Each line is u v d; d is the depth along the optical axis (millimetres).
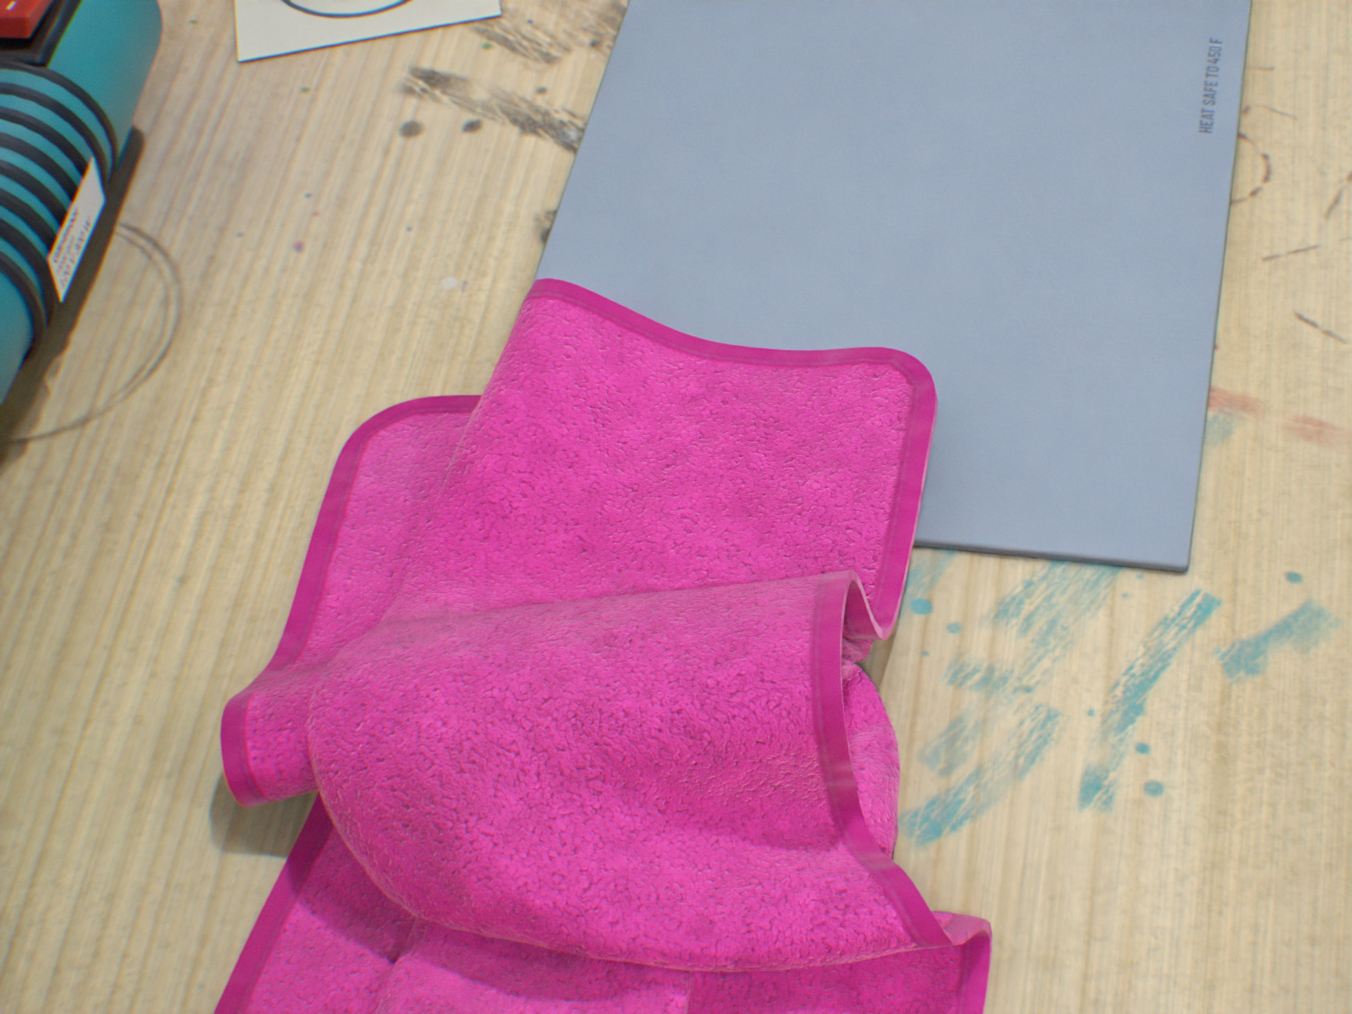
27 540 657
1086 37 752
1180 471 652
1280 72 745
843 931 554
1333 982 566
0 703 625
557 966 567
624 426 656
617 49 756
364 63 762
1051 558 640
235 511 660
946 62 747
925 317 687
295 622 634
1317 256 700
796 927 555
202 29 776
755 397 664
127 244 721
